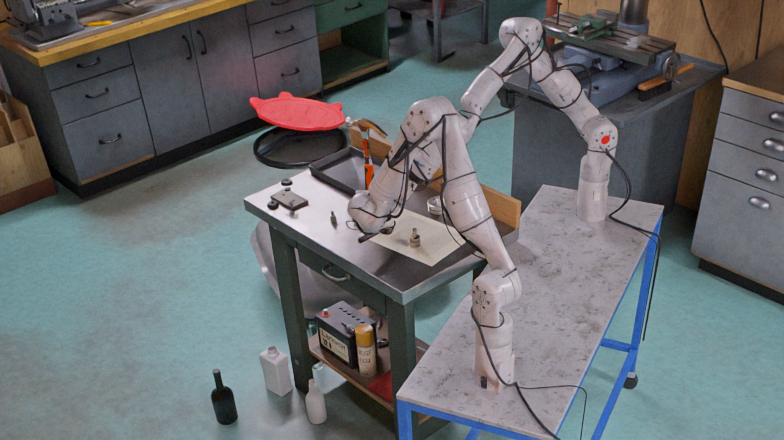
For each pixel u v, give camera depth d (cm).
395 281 253.7
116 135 464.1
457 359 234.5
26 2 412.4
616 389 311.3
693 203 435.0
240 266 418.9
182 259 425.8
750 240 365.1
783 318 370.3
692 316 374.1
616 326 371.3
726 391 338.0
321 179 301.7
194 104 486.7
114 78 448.4
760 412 328.5
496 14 662.3
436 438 325.9
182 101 480.8
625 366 320.4
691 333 365.5
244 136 524.6
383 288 255.4
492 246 205.0
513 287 205.3
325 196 292.7
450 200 201.2
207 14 462.5
